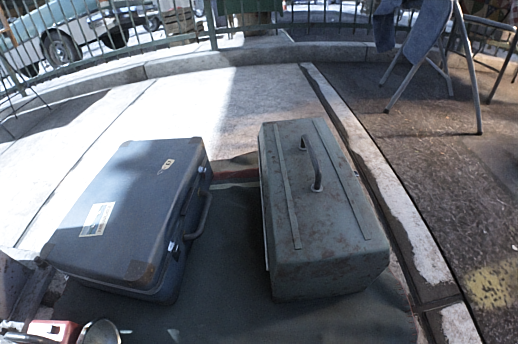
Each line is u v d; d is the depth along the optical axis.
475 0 1.014
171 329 0.347
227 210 0.543
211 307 0.378
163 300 0.360
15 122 1.467
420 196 0.532
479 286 0.331
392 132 0.771
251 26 1.436
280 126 0.521
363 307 0.348
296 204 0.341
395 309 0.327
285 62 1.560
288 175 0.391
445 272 0.372
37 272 0.410
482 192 0.510
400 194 0.546
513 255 0.356
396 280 0.368
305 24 1.423
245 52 1.505
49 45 2.487
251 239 0.479
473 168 0.587
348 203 0.332
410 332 0.292
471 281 0.344
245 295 0.393
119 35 3.877
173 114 1.035
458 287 0.347
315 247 0.282
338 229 0.299
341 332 0.323
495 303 0.297
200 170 0.536
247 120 0.913
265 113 0.948
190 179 0.484
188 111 1.041
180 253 0.421
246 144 0.779
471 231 0.428
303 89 1.132
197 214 0.522
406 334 0.294
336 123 0.843
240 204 0.567
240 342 0.329
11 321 0.310
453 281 0.354
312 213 0.325
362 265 0.280
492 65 1.422
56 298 0.384
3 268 0.332
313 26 1.431
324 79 1.236
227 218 0.522
